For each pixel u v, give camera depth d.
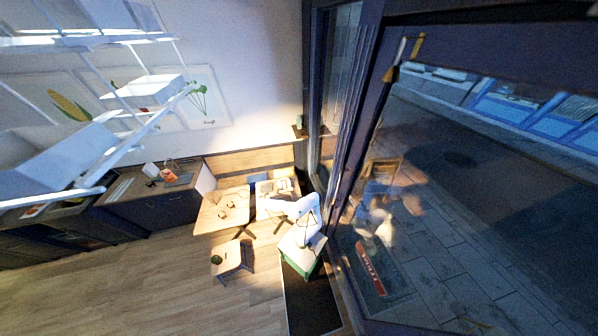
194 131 1.854
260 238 2.220
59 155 0.393
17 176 0.333
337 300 1.703
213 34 1.307
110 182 1.881
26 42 0.533
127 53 1.260
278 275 1.883
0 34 1.049
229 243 1.751
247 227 2.346
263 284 1.818
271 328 1.549
